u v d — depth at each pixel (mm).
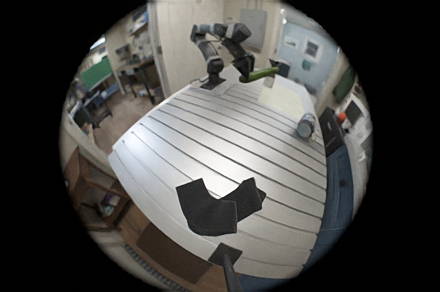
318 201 213
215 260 139
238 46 304
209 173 281
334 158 353
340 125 398
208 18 671
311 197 222
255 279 252
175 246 622
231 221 192
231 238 181
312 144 343
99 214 428
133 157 299
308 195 227
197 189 251
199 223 196
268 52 1065
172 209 219
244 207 223
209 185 262
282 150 326
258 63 1285
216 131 369
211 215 209
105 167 652
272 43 914
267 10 514
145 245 564
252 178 253
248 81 411
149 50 1405
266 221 210
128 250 434
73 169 224
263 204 229
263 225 196
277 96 554
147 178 262
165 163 306
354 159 178
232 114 425
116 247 375
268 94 557
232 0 538
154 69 1836
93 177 519
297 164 293
